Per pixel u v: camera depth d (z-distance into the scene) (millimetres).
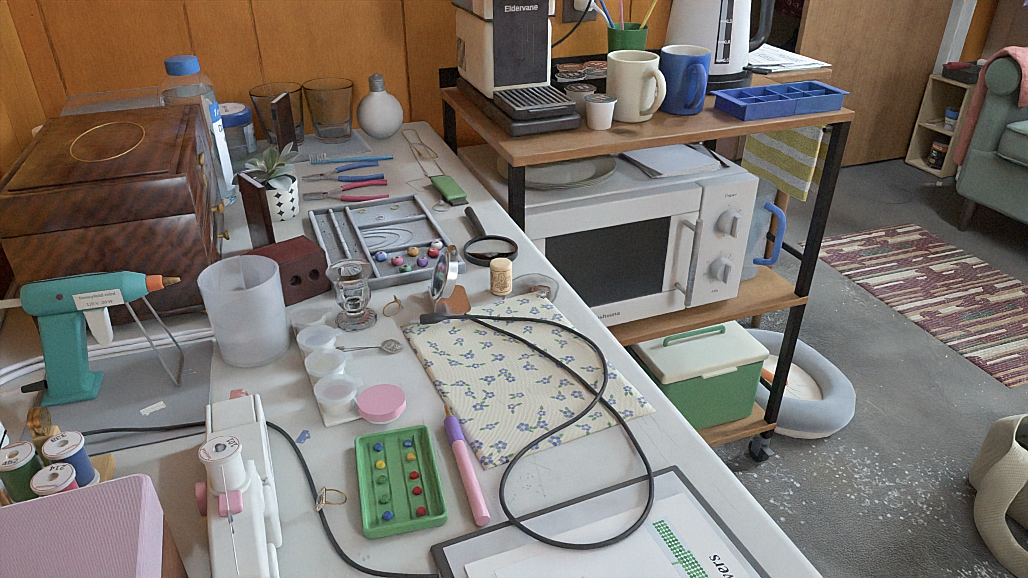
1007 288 2198
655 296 1227
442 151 1158
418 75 1275
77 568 320
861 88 2897
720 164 1210
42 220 632
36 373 649
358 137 1213
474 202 980
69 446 492
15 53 1006
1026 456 1301
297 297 751
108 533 338
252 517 414
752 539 486
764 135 1392
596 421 589
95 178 645
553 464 549
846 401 1625
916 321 2038
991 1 2898
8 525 341
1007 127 2272
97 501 355
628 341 1220
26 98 1019
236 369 654
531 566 459
